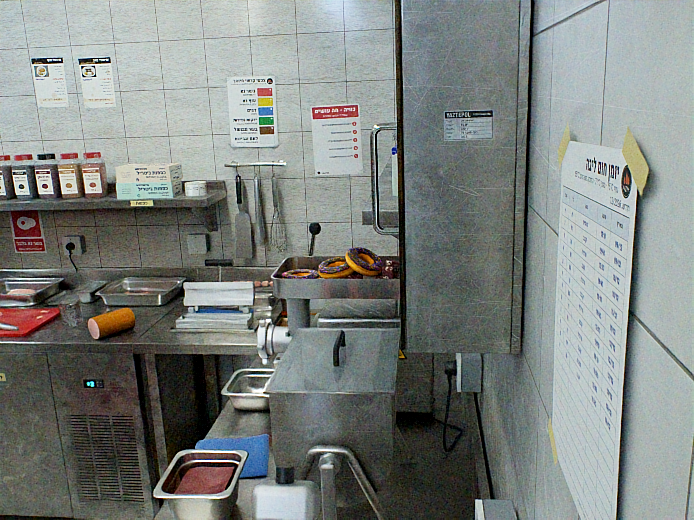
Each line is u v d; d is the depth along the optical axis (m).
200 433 3.036
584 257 0.499
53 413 2.450
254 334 2.376
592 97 0.496
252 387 1.911
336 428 1.153
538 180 0.732
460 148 0.793
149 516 2.519
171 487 1.325
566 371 0.567
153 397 2.416
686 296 0.321
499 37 0.756
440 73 0.773
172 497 1.248
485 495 1.212
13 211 3.011
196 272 2.957
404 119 0.792
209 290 2.515
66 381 2.408
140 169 2.659
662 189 0.352
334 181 2.806
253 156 2.820
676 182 0.332
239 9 2.671
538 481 0.750
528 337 0.813
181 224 2.939
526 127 0.778
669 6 0.340
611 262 0.428
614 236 0.421
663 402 0.353
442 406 1.773
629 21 0.405
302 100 2.735
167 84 2.784
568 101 0.578
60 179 2.742
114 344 2.345
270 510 0.723
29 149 2.933
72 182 2.745
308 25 2.655
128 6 2.720
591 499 0.485
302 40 2.673
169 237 2.961
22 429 2.485
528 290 0.810
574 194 0.532
